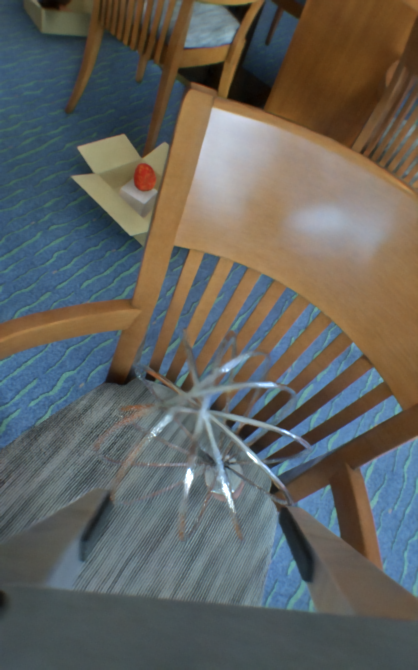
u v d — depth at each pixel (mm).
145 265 557
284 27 3239
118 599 52
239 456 704
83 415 657
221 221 530
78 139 1769
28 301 1293
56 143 1713
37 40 2066
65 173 1638
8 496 565
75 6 2300
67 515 110
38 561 85
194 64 1613
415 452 1458
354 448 564
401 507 1326
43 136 1710
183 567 585
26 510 562
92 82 2024
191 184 502
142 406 111
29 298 1299
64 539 96
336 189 493
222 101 457
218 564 602
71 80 1978
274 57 2873
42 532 98
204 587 581
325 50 1712
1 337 502
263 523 658
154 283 575
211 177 499
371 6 1535
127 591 549
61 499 582
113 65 2165
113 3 1495
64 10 2144
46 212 1503
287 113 1969
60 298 1334
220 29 1610
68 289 1361
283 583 1095
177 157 482
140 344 662
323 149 476
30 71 1914
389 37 1560
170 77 1564
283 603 1069
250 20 1607
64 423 642
